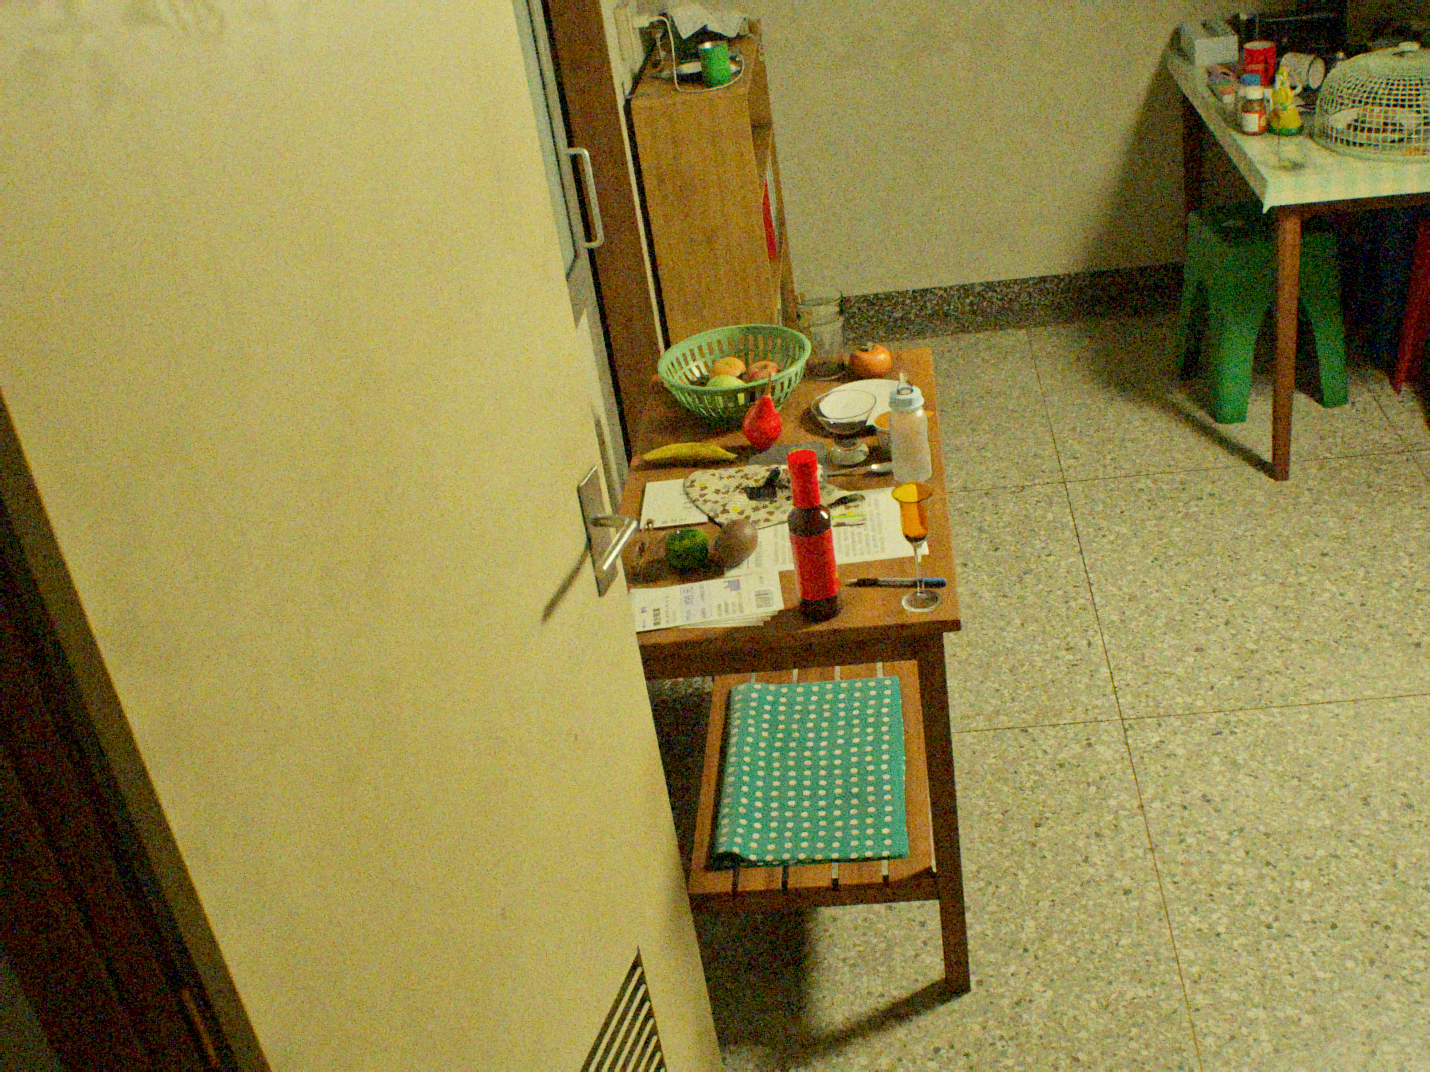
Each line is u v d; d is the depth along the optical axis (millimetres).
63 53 1029
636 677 2021
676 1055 2209
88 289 1066
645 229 3997
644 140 3838
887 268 4773
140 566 1129
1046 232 4675
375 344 1414
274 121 1256
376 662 1437
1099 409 4165
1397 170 3280
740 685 2887
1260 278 3833
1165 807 2809
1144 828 2771
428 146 1485
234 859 1245
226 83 1196
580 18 3640
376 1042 1455
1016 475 3926
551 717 1789
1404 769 2790
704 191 3891
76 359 1058
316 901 1356
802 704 2826
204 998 1324
